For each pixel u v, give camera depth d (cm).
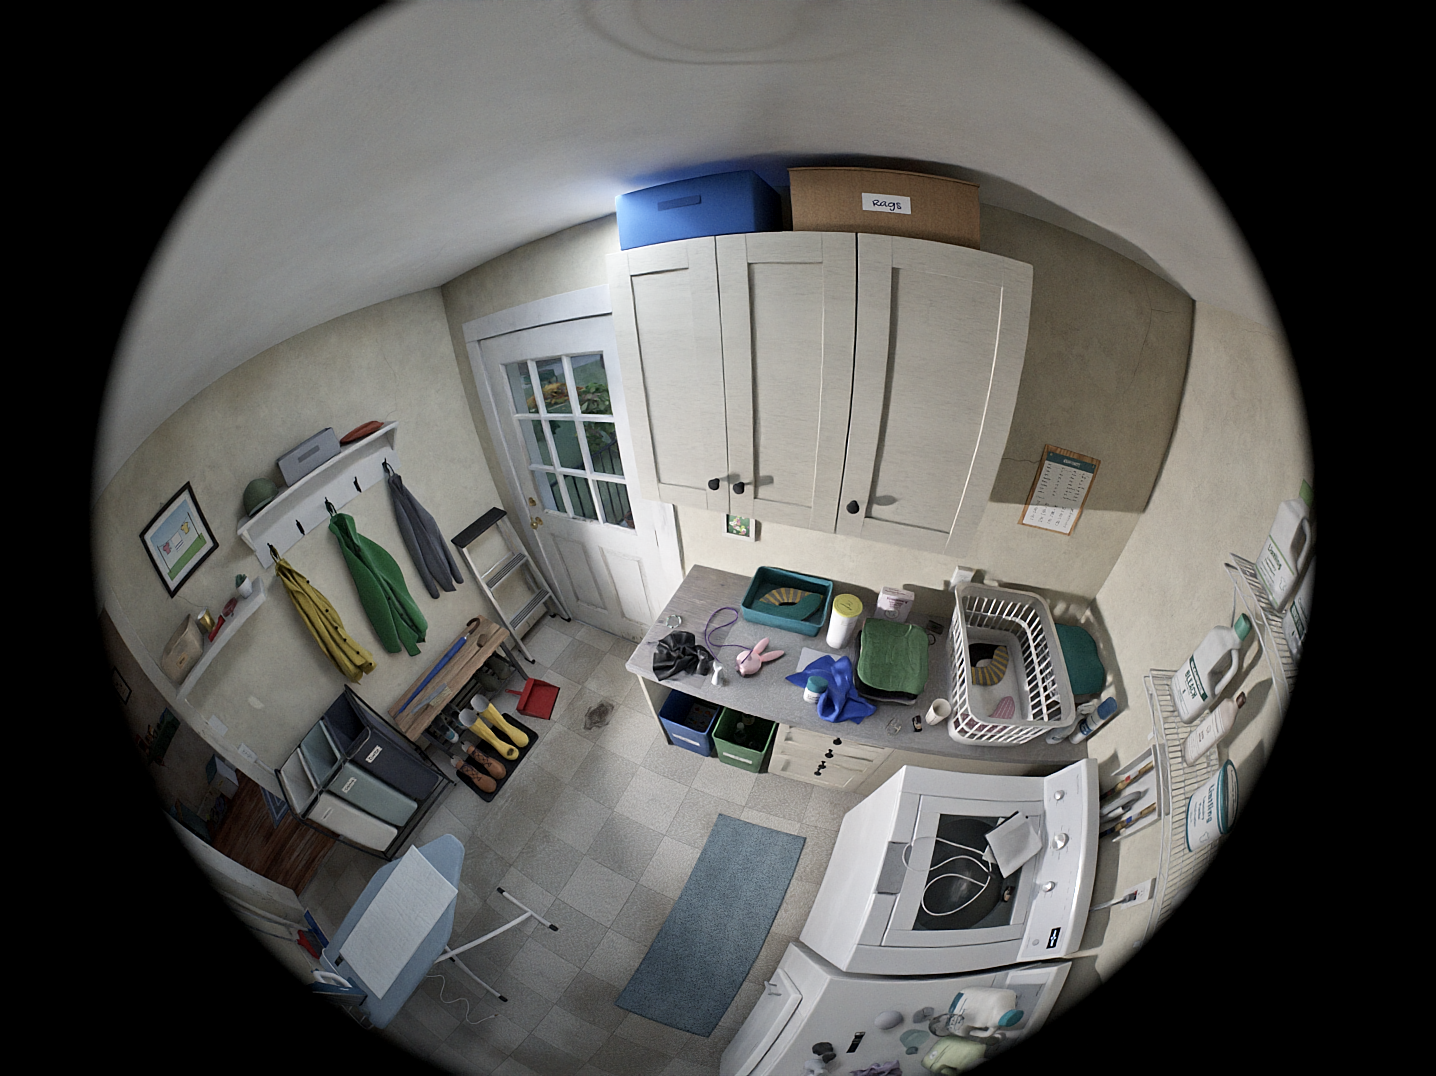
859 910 58.2
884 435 79.3
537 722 197.0
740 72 22.4
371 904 38.5
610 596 227.0
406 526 150.8
